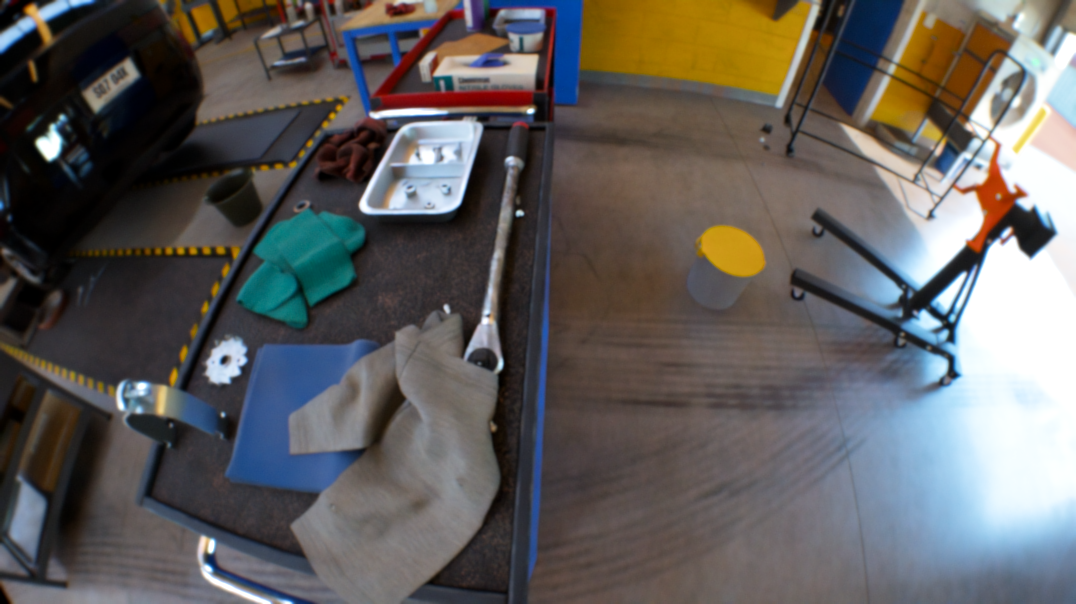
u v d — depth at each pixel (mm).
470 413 356
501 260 475
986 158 1992
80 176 1075
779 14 2037
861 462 1156
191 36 4736
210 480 318
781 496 1115
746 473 1171
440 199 568
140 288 1605
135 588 760
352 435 330
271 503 315
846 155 2376
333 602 900
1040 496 900
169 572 838
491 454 341
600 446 1241
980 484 1017
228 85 3203
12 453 592
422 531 313
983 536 882
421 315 452
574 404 1327
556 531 1080
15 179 750
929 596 806
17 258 909
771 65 2448
